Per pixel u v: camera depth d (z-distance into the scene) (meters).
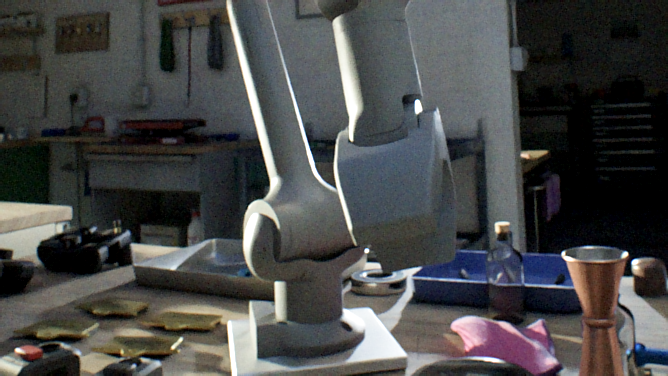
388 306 0.782
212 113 3.053
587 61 6.812
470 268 0.908
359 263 0.931
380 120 0.557
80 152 3.332
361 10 0.586
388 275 0.873
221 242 1.061
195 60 3.122
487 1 2.605
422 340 0.666
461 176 2.569
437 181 0.511
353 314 0.720
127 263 1.012
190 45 3.143
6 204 1.256
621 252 0.470
